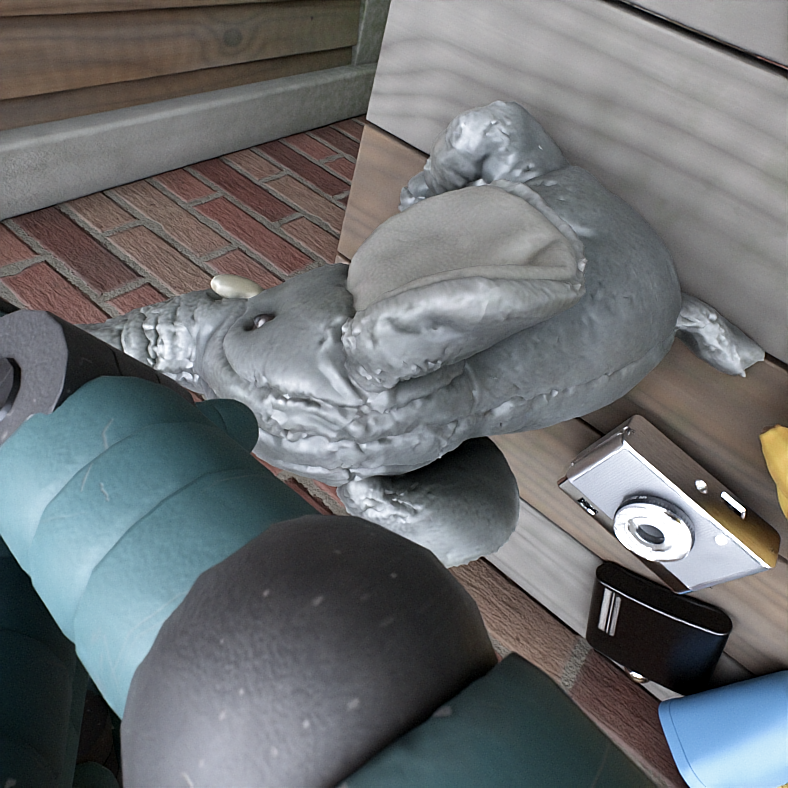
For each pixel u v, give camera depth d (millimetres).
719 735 373
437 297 167
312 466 217
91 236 742
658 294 245
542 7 265
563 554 462
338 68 1094
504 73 292
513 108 267
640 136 268
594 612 441
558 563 472
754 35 225
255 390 204
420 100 330
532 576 504
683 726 396
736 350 268
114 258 724
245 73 932
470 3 285
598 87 268
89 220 764
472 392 219
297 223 873
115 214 785
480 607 520
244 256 788
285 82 988
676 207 274
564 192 245
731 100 239
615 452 316
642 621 406
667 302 250
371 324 181
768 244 258
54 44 675
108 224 767
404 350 178
